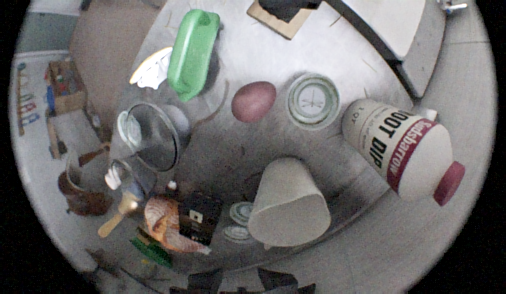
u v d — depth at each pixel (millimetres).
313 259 203
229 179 316
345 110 259
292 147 284
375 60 233
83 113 1477
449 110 131
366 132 172
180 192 348
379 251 110
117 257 532
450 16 130
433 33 182
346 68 245
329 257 180
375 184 219
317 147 278
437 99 174
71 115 1235
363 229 178
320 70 253
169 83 210
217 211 268
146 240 346
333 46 242
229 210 306
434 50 191
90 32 1343
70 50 1513
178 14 267
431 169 63
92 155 1018
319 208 201
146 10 1176
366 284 67
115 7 1217
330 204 288
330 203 291
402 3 280
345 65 245
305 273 179
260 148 292
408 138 98
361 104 221
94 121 1539
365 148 170
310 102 256
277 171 239
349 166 276
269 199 174
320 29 240
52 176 494
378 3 443
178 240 268
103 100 1465
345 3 223
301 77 237
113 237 703
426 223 71
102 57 1359
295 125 276
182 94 256
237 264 321
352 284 86
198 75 246
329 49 244
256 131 287
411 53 212
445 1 110
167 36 278
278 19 234
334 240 211
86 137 1308
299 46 251
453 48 134
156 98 305
